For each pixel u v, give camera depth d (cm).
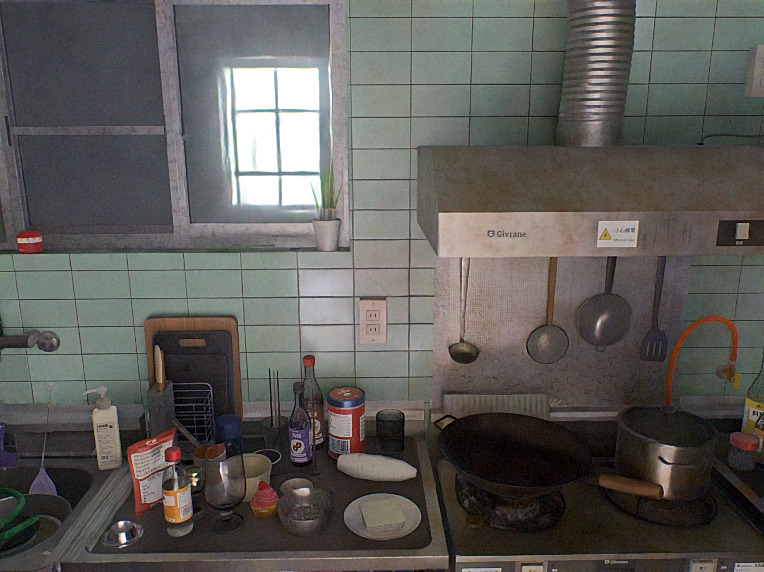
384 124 158.6
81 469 168.7
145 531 135.5
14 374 172.9
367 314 166.9
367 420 176.9
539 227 115.0
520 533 138.2
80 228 173.4
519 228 115.0
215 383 167.3
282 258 166.4
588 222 115.0
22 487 170.4
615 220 115.0
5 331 169.9
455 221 114.5
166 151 167.6
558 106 158.3
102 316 169.4
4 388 173.8
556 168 122.3
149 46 161.1
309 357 166.0
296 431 158.6
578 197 117.0
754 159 124.5
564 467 149.5
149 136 166.5
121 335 170.8
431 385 176.0
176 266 166.4
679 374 176.7
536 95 157.6
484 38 154.1
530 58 155.4
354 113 157.8
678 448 137.4
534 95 157.6
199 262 166.3
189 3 162.4
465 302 168.5
